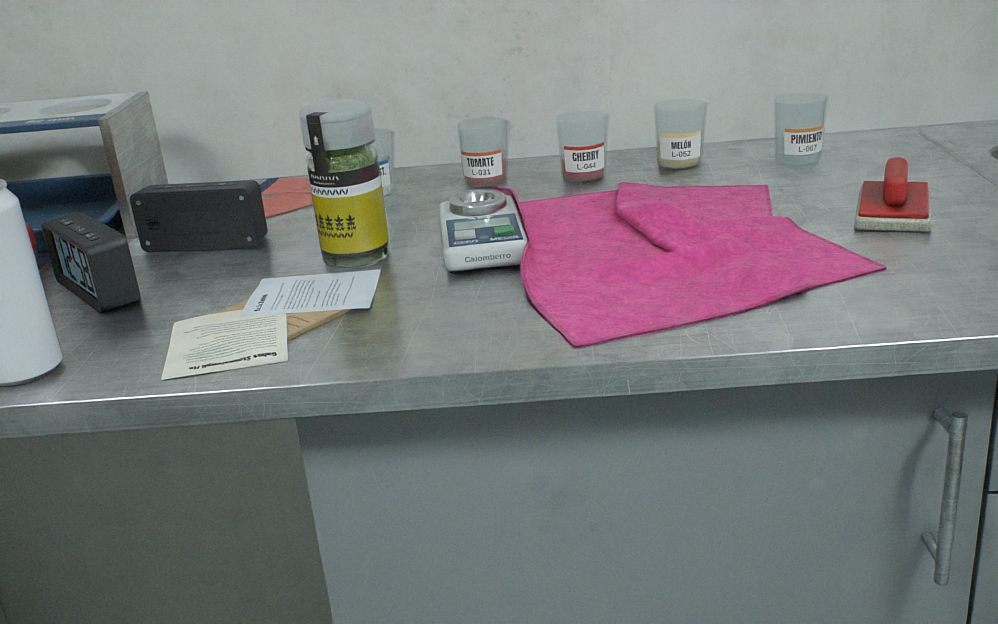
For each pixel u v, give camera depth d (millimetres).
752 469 903
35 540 1654
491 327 898
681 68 1338
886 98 1350
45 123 1154
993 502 914
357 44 1330
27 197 1359
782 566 945
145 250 1157
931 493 911
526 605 966
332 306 960
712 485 910
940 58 1329
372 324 926
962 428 834
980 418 880
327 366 856
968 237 993
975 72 1335
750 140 1367
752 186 1181
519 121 1368
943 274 919
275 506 1622
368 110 1013
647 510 922
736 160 1289
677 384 824
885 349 810
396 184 1321
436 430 890
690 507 920
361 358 864
